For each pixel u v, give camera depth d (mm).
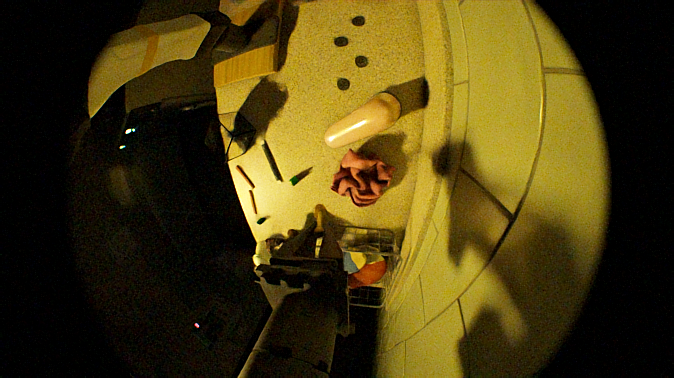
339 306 110
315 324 87
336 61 227
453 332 93
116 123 239
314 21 189
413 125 253
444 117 162
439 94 163
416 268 269
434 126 196
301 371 51
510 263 59
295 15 184
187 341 681
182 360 450
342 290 106
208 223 2092
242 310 1203
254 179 391
